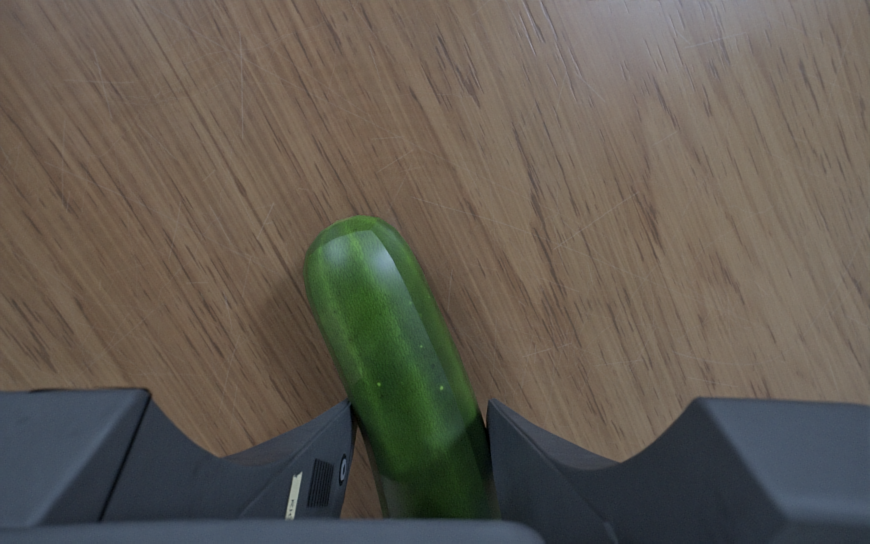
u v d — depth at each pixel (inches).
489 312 6.48
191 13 5.50
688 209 6.54
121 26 5.45
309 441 3.65
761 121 6.44
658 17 6.06
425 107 5.95
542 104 6.09
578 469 2.74
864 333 7.13
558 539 3.01
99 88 5.53
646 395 6.95
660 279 6.67
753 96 6.37
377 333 4.65
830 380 7.21
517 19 5.89
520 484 4.01
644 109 6.24
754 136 6.46
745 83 6.33
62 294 5.87
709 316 6.84
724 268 6.74
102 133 5.61
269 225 5.99
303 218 6.02
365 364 4.74
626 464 2.13
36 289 5.83
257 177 5.88
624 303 6.67
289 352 6.29
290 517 3.10
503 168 6.18
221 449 6.41
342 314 4.63
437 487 4.84
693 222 6.58
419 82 5.89
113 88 5.55
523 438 3.88
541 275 6.47
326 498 4.18
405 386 4.78
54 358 5.98
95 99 5.55
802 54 6.34
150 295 5.98
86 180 5.68
